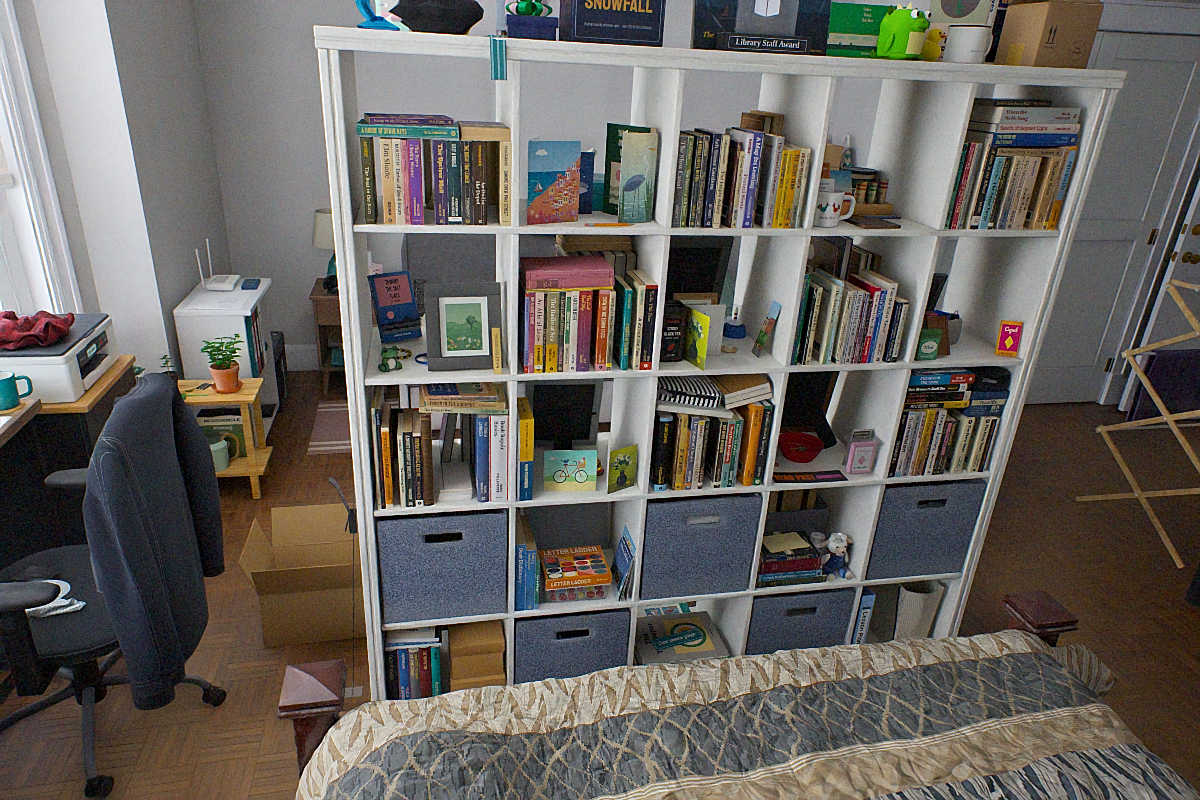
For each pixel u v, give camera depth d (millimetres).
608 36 1625
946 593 2510
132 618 1812
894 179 2108
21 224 2890
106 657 2261
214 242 4065
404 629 2174
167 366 3212
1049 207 1985
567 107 4423
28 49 2751
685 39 4409
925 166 1978
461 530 2004
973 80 1795
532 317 1821
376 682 2133
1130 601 2995
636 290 1874
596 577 2165
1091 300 4552
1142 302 4592
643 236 1969
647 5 1618
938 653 1710
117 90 2885
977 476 2280
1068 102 1980
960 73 1787
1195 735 2396
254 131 4154
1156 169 4294
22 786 2035
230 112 4097
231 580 2834
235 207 4281
